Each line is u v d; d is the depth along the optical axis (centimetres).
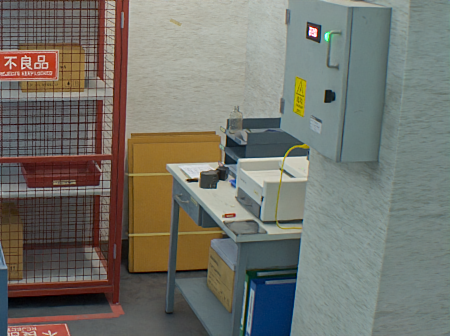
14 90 403.3
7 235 411.3
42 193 399.6
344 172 265.9
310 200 291.7
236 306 309.8
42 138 449.0
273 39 413.8
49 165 394.7
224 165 385.9
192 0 441.7
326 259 278.9
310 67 257.8
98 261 441.5
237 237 301.1
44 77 384.5
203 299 379.5
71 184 407.9
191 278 402.6
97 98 392.4
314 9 253.5
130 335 381.8
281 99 280.3
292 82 271.6
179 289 392.9
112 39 441.4
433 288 246.3
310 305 291.0
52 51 382.3
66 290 408.6
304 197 310.8
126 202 462.7
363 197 253.3
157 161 448.8
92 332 385.0
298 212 311.8
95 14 433.8
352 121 239.9
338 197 270.2
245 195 327.5
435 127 233.9
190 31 445.3
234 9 445.4
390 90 236.2
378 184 244.0
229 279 365.4
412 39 226.8
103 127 436.8
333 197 273.8
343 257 266.5
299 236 304.2
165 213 449.6
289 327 325.4
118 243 406.2
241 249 304.6
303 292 297.1
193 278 402.5
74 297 421.7
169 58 447.3
